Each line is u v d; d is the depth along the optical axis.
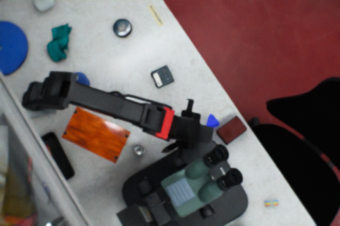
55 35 1.810
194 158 1.695
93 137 1.667
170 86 1.769
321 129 1.703
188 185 1.338
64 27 1.809
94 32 1.813
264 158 1.715
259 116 2.491
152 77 1.768
